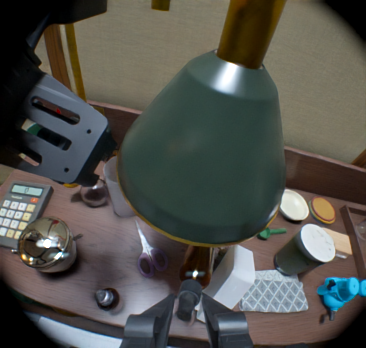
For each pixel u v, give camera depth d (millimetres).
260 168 131
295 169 565
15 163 96
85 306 328
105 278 368
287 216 529
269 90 119
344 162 558
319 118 464
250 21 94
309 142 524
